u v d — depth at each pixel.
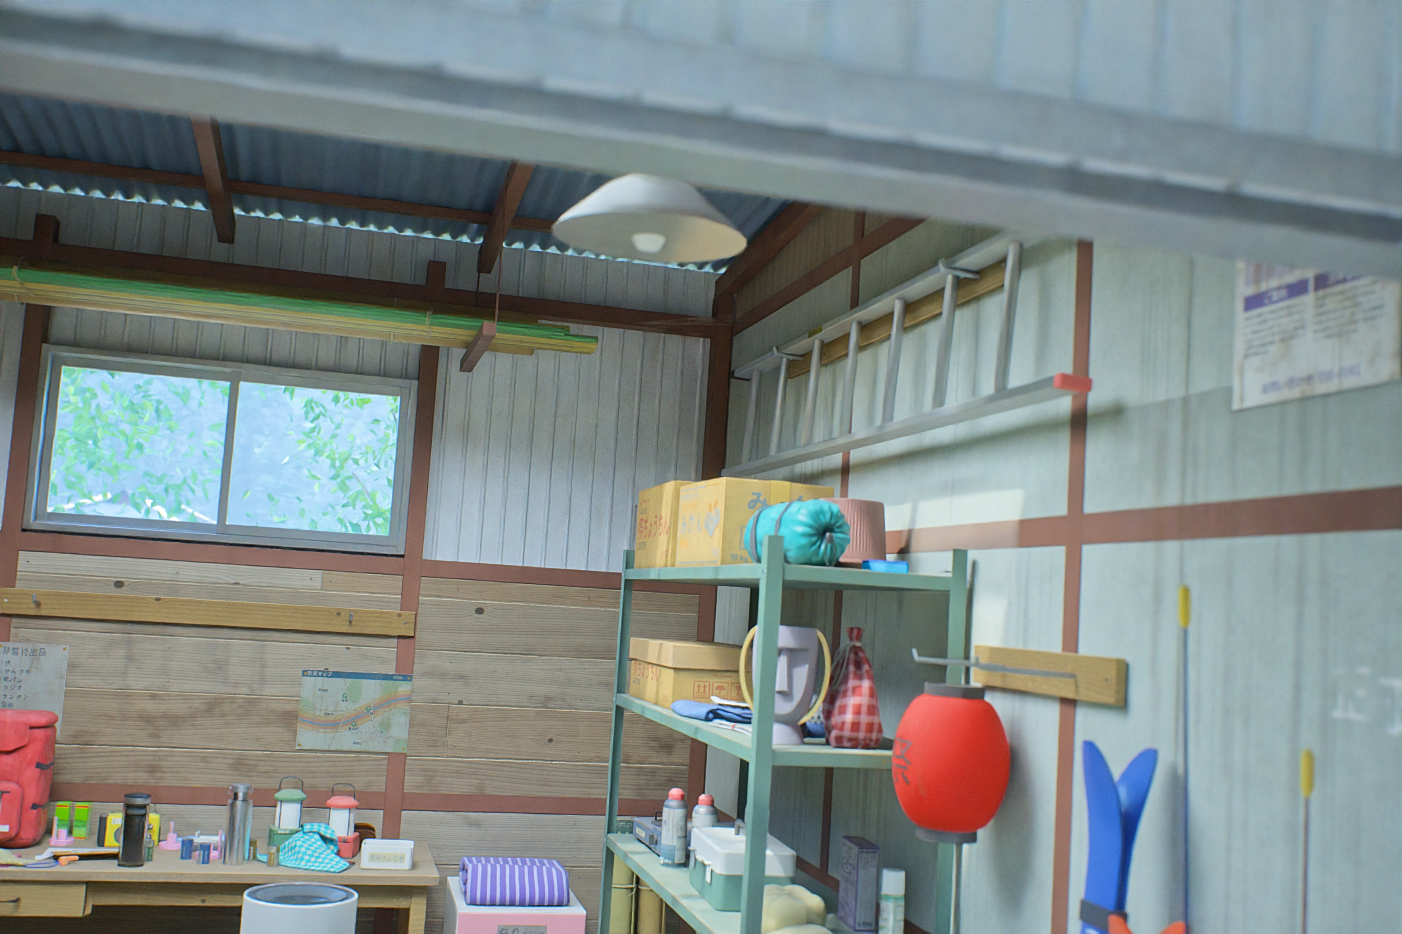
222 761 4.641
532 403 5.069
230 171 4.525
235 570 4.697
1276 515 2.103
